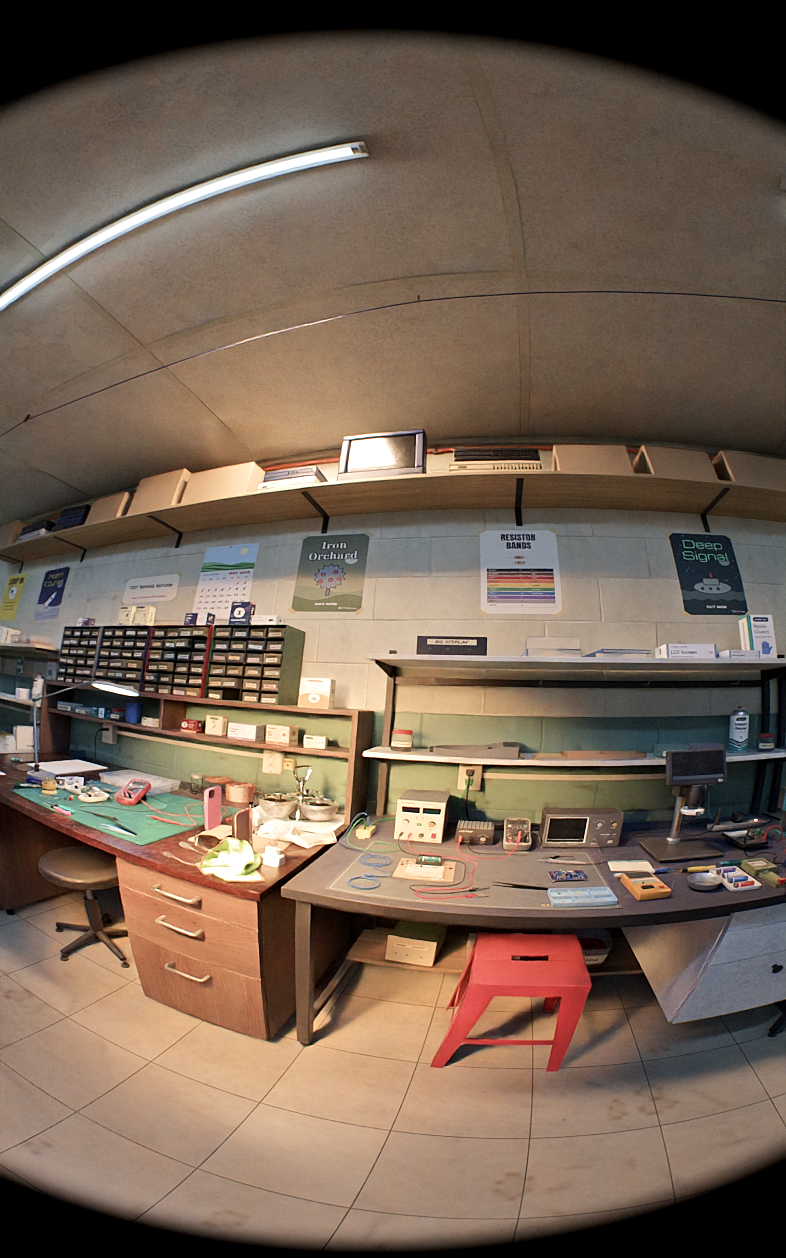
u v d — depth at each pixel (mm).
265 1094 359
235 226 508
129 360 1041
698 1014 392
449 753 1191
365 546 1617
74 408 1273
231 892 674
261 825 1117
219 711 1615
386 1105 346
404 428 1563
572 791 1230
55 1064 263
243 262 657
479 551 1499
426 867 831
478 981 613
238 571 1740
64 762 1520
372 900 669
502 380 1191
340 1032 673
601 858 847
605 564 1370
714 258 395
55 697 1738
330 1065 511
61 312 710
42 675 1969
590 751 1193
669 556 1311
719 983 416
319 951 955
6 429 1309
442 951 1040
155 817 1018
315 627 1591
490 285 740
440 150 244
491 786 1302
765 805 1009
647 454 1161
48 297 621
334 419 1515
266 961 668
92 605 1959
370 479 1374
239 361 1128
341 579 1608
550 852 926
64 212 288
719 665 1024
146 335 925
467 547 1514
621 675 1276
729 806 1055
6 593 2273
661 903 548
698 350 799
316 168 316
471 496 1440
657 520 1348
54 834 1255
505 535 1485
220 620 1711
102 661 1670
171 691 1505
